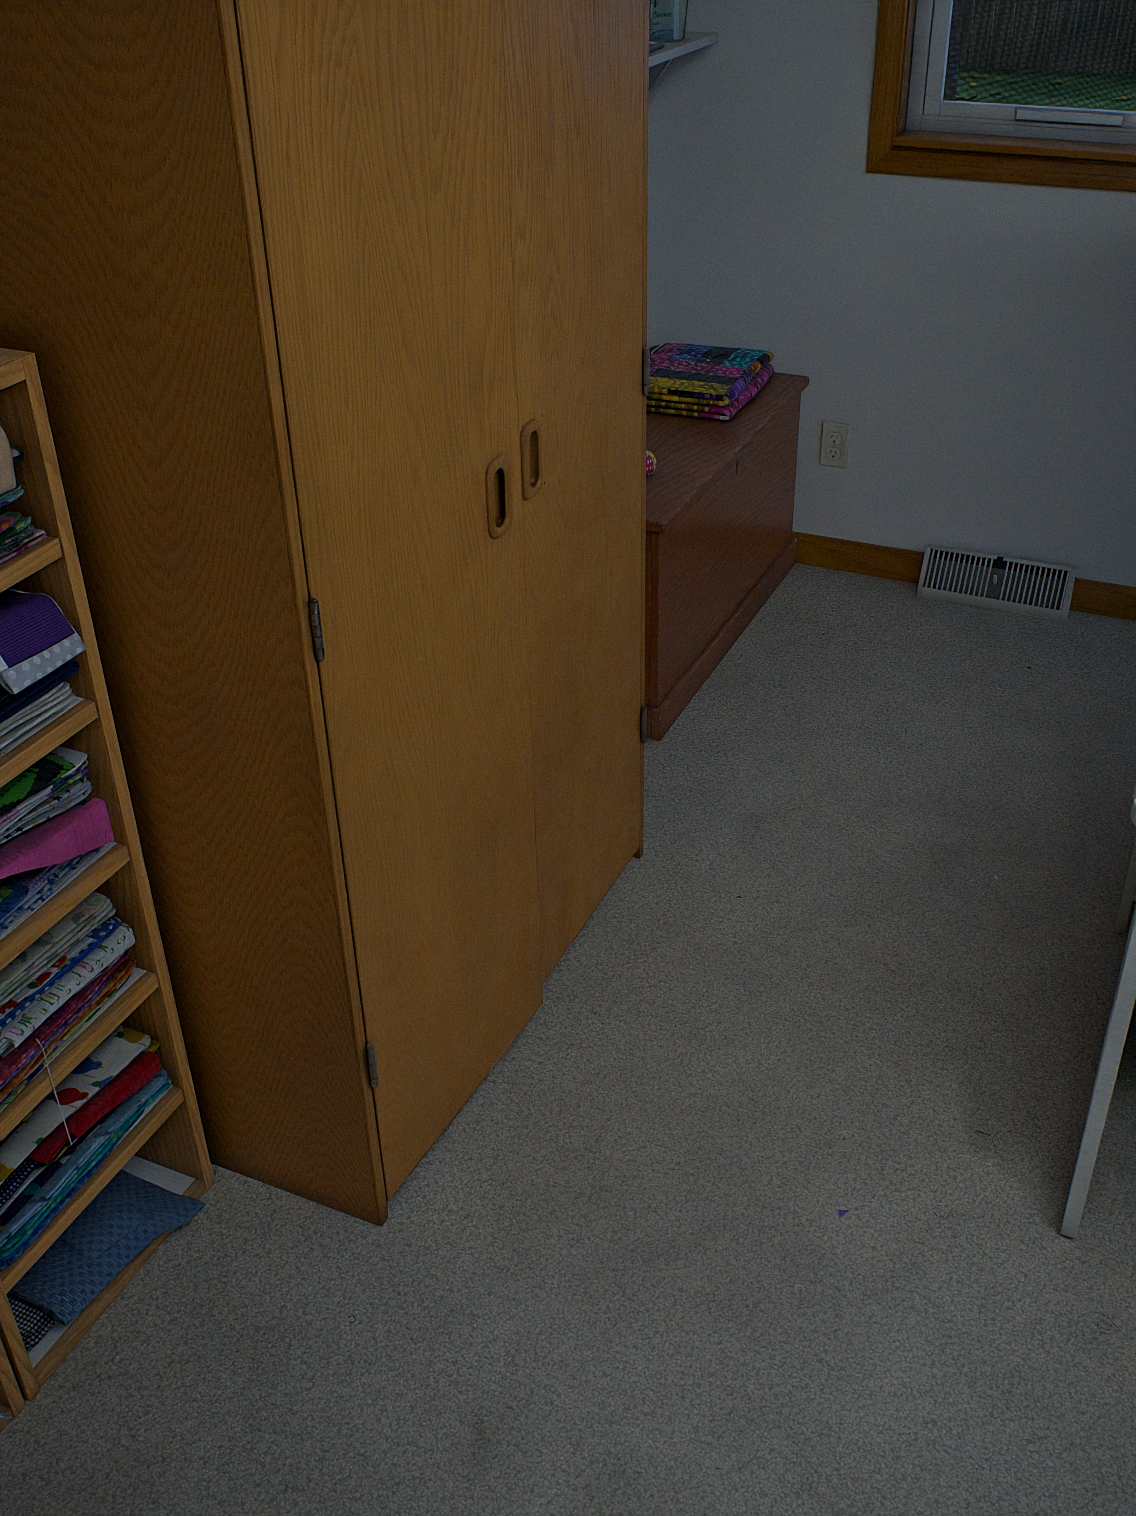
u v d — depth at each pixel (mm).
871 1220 2084
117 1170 1936
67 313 1494
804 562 3872
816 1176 2153
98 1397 1869
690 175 3497
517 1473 1775
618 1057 2365
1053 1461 1775
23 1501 1753
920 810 2926
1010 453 3514
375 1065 1935
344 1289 2001
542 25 1773
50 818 1711
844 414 3636
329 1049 1930
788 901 2692
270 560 1547
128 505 1592
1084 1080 2304
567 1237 2069
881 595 3717
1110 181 3117
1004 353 3403
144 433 1531
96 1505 1748
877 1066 2338
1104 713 3223
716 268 3585
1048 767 3048
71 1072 1909
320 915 1801
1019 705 3257
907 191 3313
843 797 2969
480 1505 1742
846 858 2798
